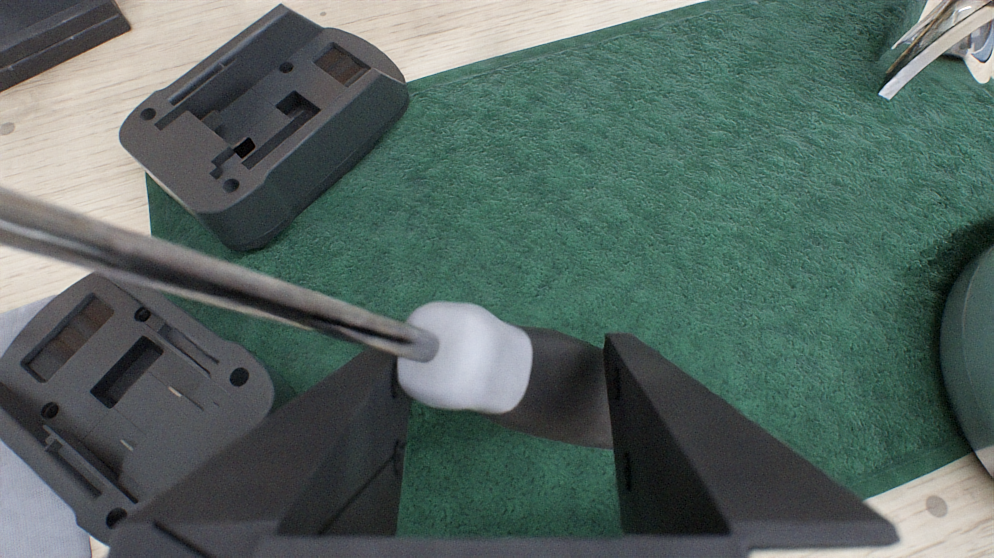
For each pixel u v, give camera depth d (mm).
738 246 315
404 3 397
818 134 341
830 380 286
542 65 367
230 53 308
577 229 322
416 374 139
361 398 115
